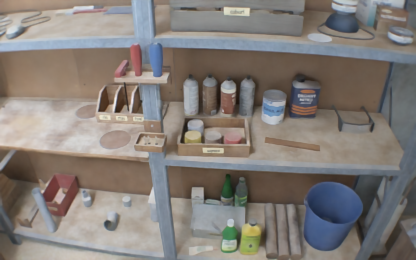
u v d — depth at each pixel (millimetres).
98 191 1984
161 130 1154
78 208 1863
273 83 1476
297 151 1266
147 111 1123
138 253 1619
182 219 1813
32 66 1541
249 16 963
